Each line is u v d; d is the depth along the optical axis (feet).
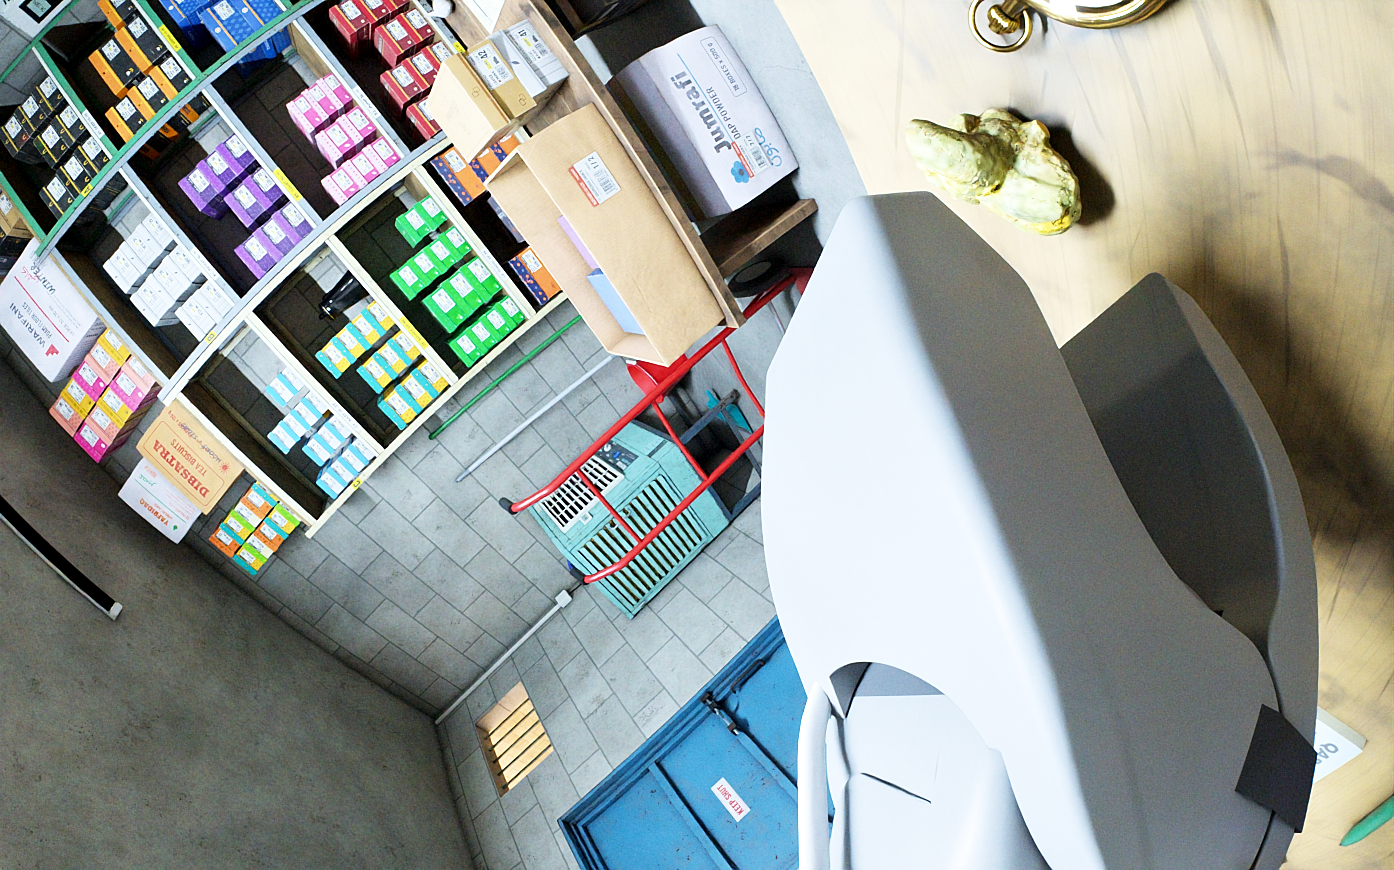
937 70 0.371
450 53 5.328
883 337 0.200
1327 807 0.404
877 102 0.455
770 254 5.221
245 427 6.908
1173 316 0.241
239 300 5.336
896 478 0.203
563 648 9.911
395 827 6.741
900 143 0.480
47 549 3.845
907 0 0.325
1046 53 0.276
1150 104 0.239
